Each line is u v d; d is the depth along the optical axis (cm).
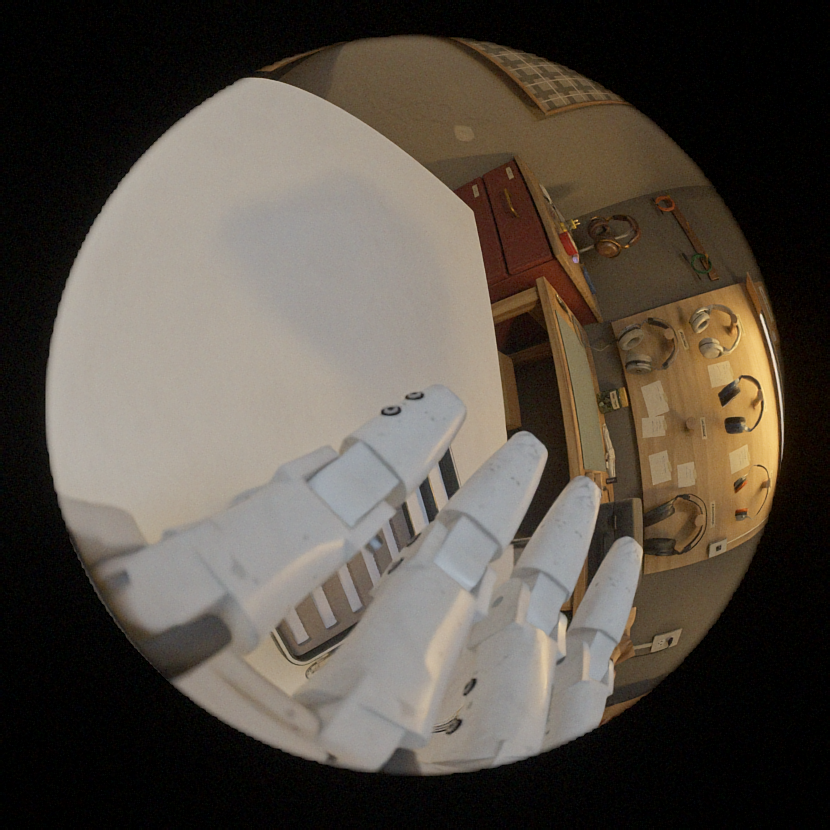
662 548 71.7
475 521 5.7
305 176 23.8
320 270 23.3
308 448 19.6
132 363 12.5
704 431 77.2
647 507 85.9
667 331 83.2
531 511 116.0
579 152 90.1
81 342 9.8
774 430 52.7
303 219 22.9
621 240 109.0
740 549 55.7
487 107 77.5
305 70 55.0
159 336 13.9
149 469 12.3
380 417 5.9
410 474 5.4
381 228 30.0
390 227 31.1
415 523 24.4
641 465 90.6
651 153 75.7
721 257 75.5
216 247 17.1
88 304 10.1
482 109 78.6
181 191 14.9
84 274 9.4
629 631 71.0
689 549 66.9
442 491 27.5
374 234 28.9
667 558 76.0
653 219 98.6
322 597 17.4
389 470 5.3
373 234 28.8
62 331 8.3
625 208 108.0
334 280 24.1
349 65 57.2
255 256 19.2
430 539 5.1
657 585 77.3
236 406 16.8
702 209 78.9
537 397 124.5
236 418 16.6
